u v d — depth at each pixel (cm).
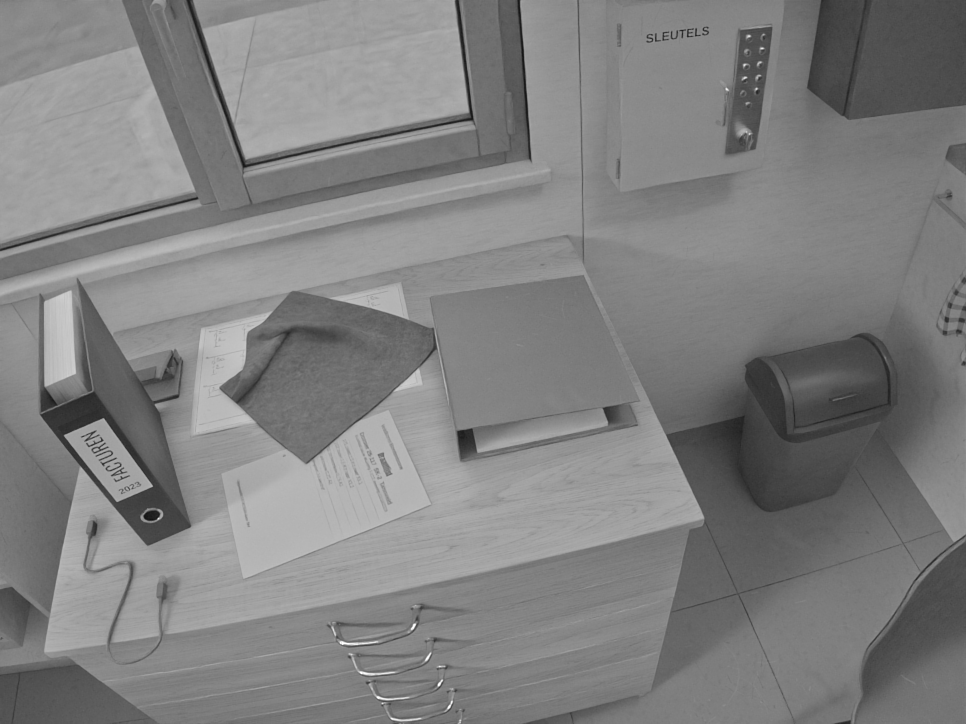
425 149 129.6
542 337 118.6
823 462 176.4
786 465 173.6
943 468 177.6
